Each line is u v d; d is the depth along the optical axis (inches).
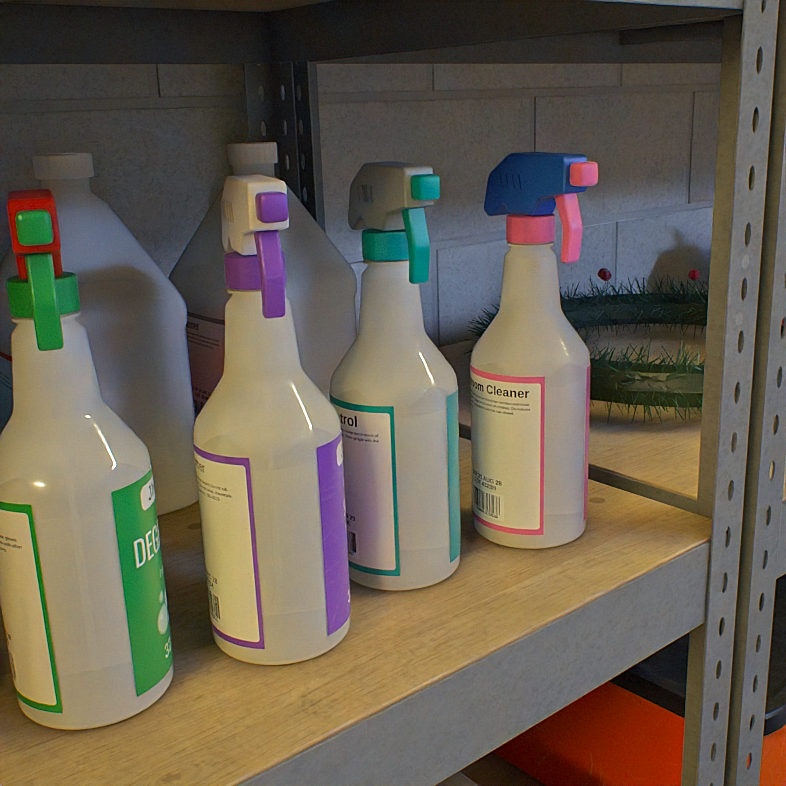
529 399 27.06
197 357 34.99
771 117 27.10
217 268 33.30
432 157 52.97
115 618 20.35
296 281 33.57
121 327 29.68
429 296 54.82
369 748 21.23
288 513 21.87
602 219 63.33
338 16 38.97
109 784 19.15
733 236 26.26
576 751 43.13
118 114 41.39
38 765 19.80
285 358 21.93
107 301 29.51
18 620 20.23
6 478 19.38
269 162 34.25
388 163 24.31
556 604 25.38
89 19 37.72
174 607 25.97
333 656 23.35
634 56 58.74
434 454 25.44
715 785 31.93
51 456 19.37
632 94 62.66
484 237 56.81
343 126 48.85
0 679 22.91
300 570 22.35
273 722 20.91
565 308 51.62
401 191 23.23
